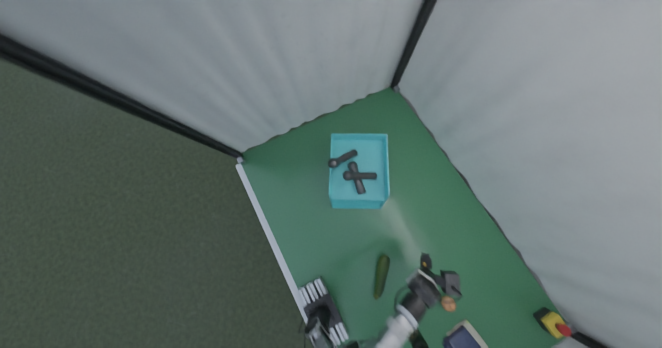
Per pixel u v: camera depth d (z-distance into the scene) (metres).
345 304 0.767
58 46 0.314
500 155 0.650
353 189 0.750
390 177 0.888
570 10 0.358
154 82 0.442
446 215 0.846
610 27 0.325
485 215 0.845
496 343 0.732
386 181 0.721
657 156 0.351
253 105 0.667
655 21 0.288
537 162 0.557
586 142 0.436
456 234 0.827
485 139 0.671
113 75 0.388
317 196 0.869
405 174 0.891
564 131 0.457
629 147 0.380
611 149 0.405
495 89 0.555
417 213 0.849
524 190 0.628
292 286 0.786
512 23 0.440
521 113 0.526
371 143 0.793
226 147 0.793
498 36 0.477
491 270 0.793
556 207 0.566
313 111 0.895
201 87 0.503
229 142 0.794
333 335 0.721
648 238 0.423
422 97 0.872
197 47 0.418
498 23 0.464
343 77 0.768
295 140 0.934
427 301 0.454
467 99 0.658
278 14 0.429
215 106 0.583
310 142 0.931
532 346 0.730
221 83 0.527
